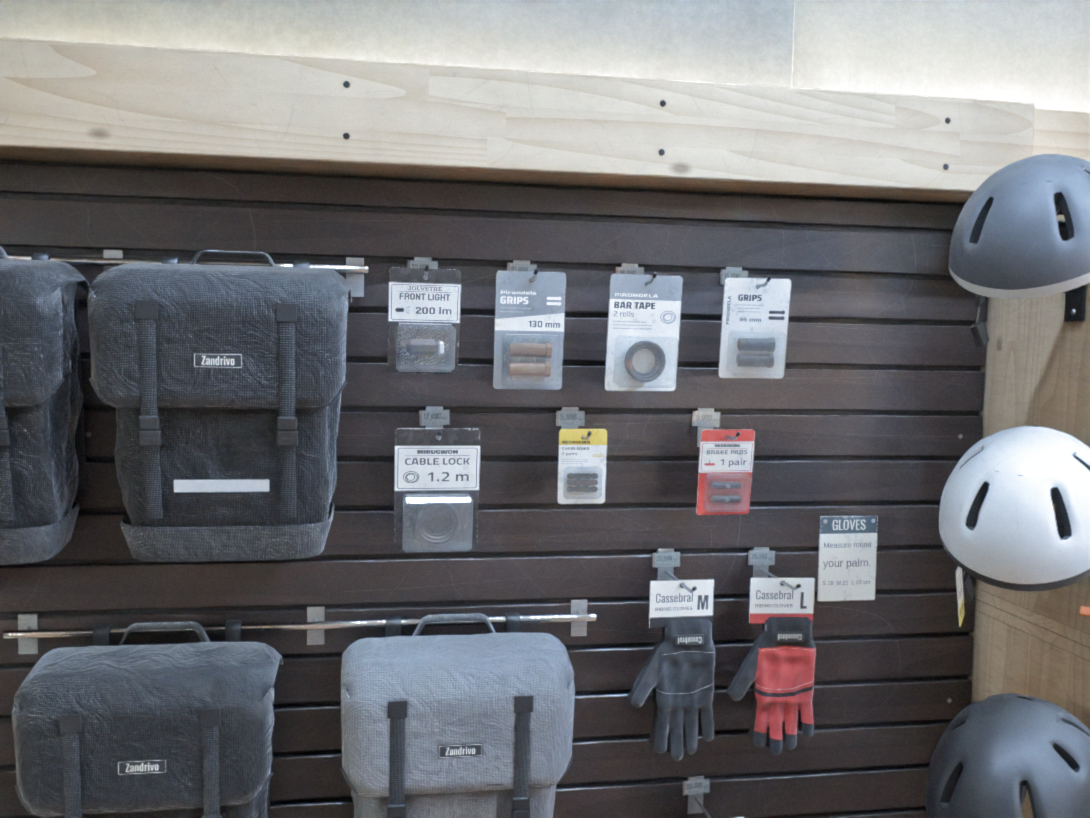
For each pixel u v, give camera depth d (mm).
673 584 1478
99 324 1228
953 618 1659
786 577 1605
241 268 1313
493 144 1389
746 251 1561
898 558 1636
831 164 1473
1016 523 1160
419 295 1379
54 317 1225
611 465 1546
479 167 1388
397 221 1469
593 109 1409
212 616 1459
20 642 1414
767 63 1571
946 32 1703
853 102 1473
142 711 1259
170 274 1252
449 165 1381
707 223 1562
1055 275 1145
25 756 1246
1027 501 1162
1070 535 1152
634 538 1559
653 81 1421
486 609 1526
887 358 1612
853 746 1643
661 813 1594
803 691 1509
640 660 1573
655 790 1590
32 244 1388
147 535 1294
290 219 1443
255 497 1306
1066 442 1224
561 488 1431
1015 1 1721
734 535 1586
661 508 1565
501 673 1349
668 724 1482
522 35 1505
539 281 1403
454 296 1391
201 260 1426
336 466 1476
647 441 1553
